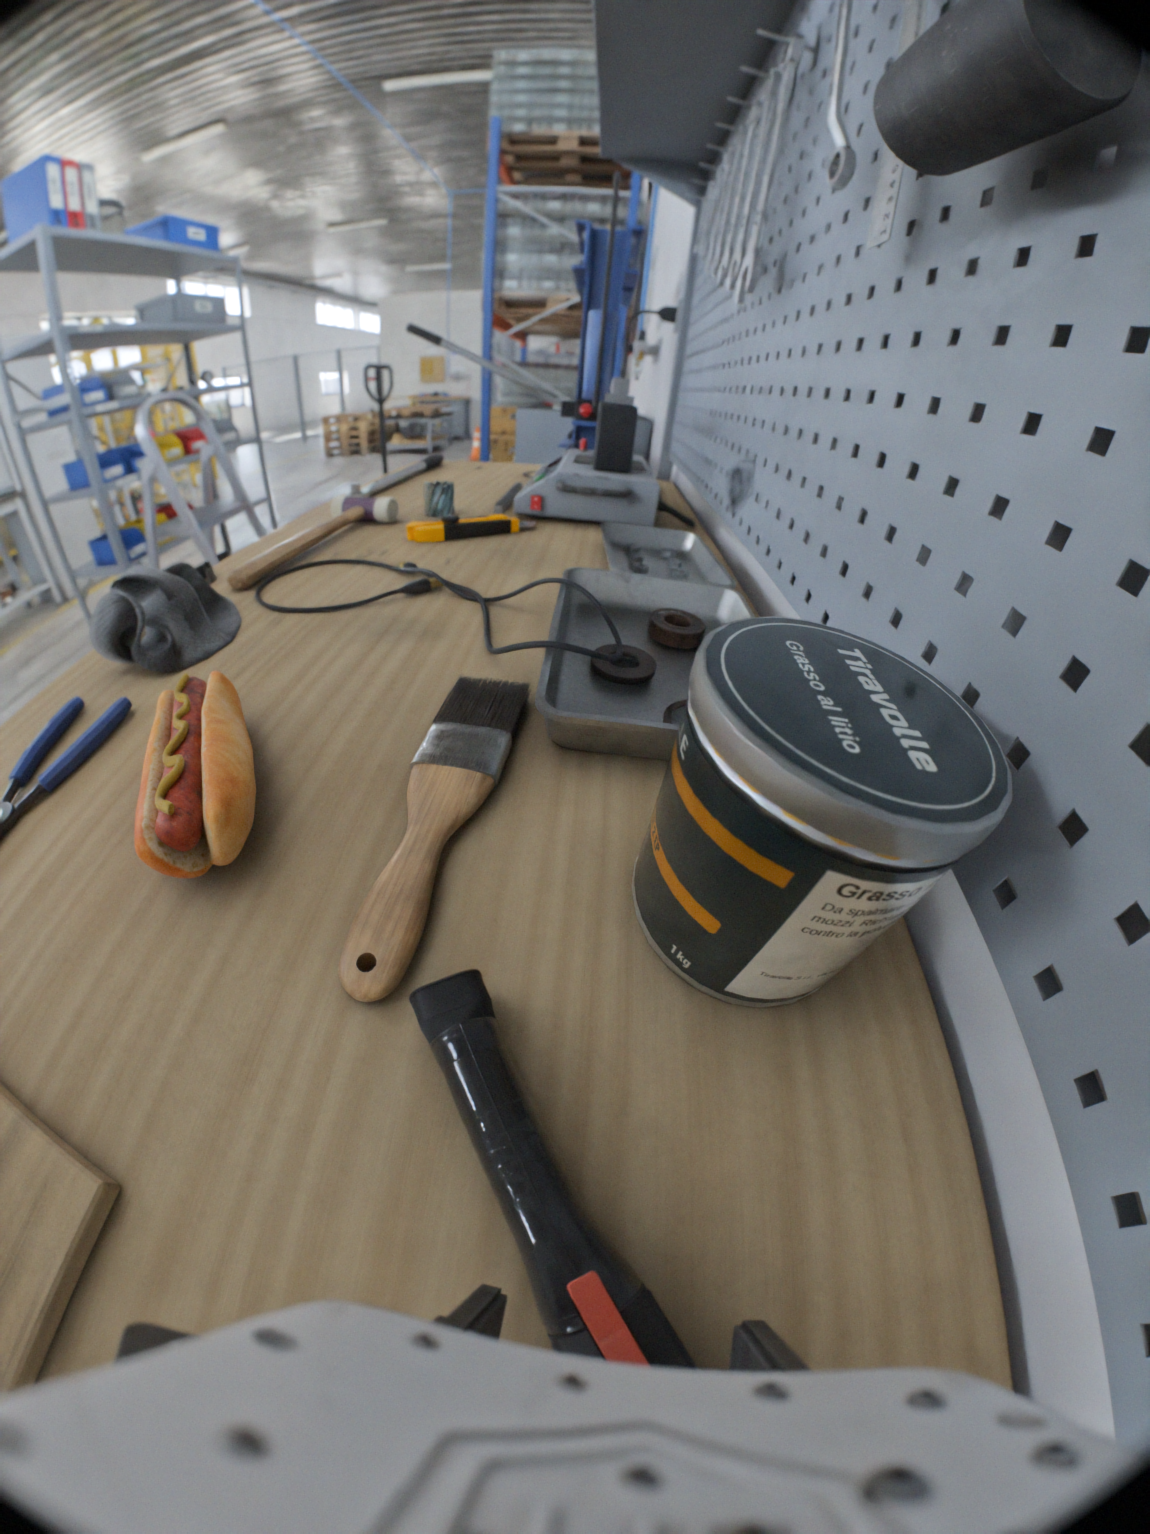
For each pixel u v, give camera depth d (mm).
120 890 194
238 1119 133
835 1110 149
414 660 368
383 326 7234
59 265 887
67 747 266
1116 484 88
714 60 280
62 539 2350
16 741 265
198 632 371
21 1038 129
